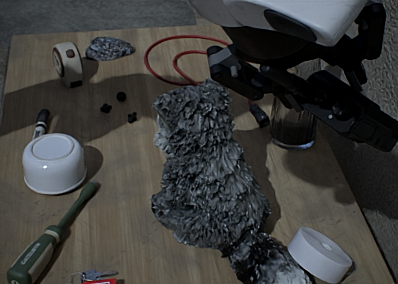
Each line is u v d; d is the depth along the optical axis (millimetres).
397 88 1009
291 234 1037
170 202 1023
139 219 1057
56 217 1059
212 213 959
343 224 1055
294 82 532
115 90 1332
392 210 1061
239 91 556
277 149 1196
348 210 1079
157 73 1381
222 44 1473
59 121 1251
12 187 1111
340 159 1286
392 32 1012
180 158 976
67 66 1311
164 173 1013
